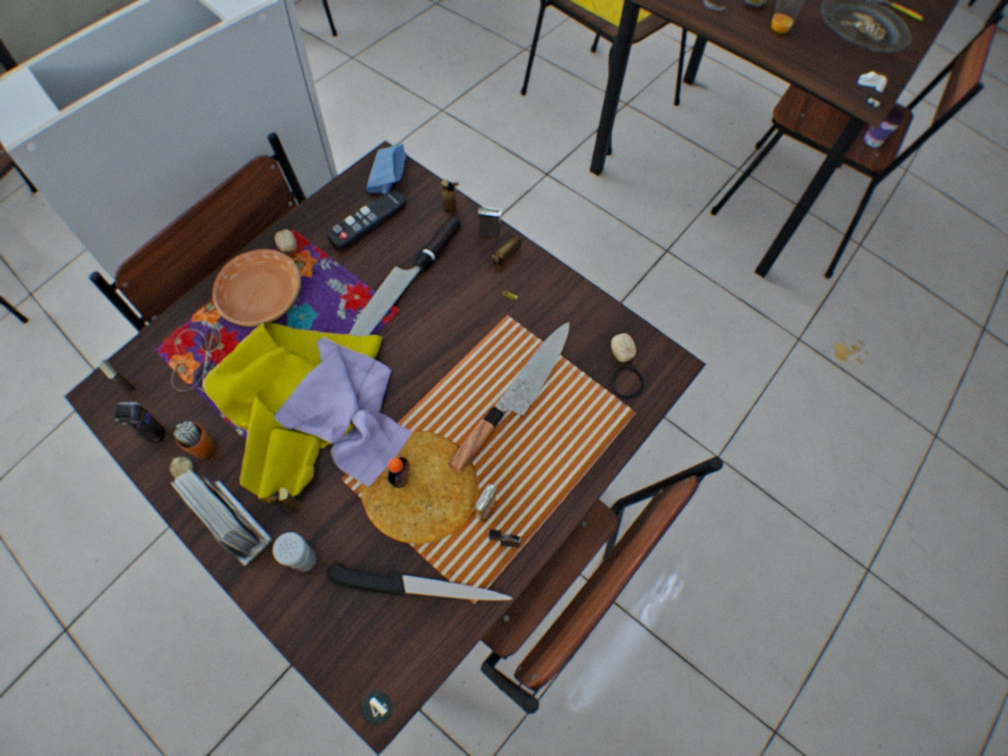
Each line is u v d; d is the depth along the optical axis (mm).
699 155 2323
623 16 1694
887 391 1892
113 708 1460
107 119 1098
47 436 1783
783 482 1758
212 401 1030
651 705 1497
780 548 1674
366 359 1053
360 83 2476
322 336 1085
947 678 1512
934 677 1515
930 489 1749
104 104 1073
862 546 1675
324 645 870
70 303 1994
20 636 1525
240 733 1450
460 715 1484
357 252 1174
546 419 1027
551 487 977
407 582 903
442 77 2495
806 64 1460
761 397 1877
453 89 2462
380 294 1124
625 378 1065
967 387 1903
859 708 1486
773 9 1564
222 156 1354
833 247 2142
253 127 1360
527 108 2417
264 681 1507
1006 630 1563
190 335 1086
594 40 2530
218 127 1293
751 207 2213
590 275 2064
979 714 1468
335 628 880
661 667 1538
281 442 979
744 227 2170
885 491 1747
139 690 1483
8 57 1756
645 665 1540
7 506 1683
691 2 1561
